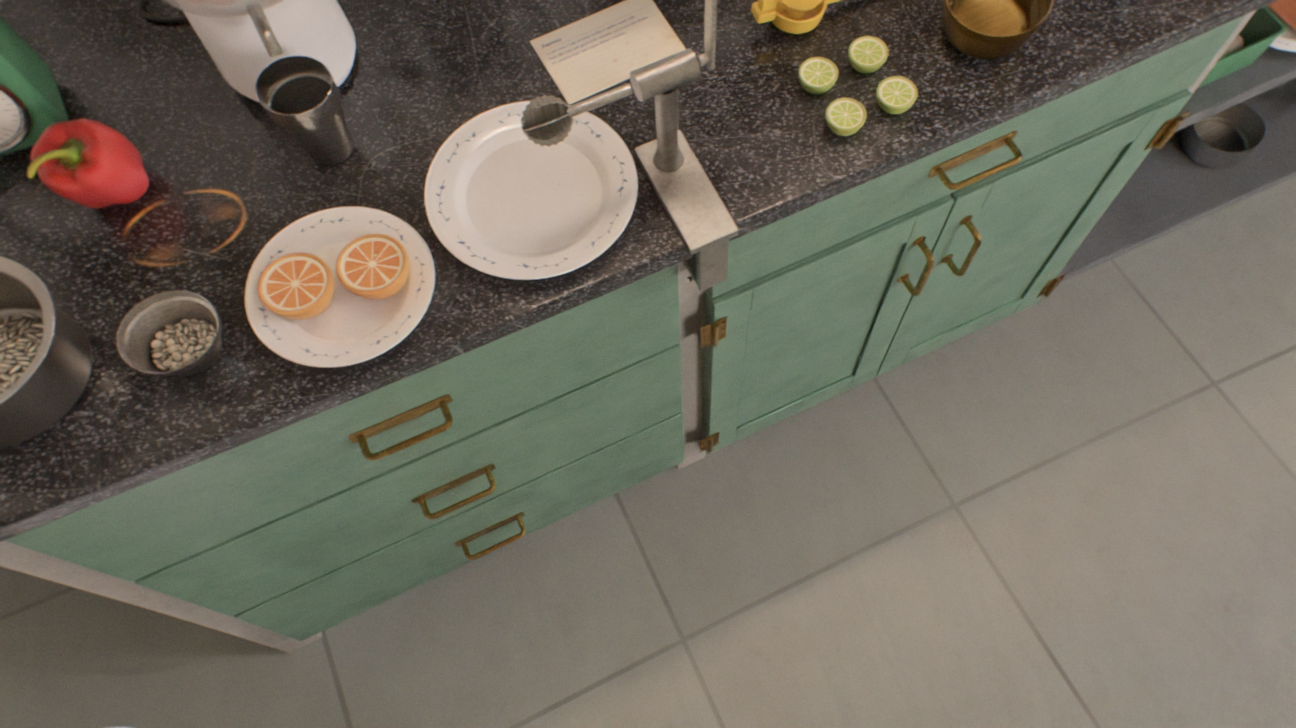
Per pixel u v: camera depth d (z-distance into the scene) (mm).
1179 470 1745
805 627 1635
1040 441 1770
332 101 926
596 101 857
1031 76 1035
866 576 1670
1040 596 1654
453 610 1656
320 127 937
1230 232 1948
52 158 913
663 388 1324
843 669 1606
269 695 1606
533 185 982
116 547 1019
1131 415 1789
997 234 1398
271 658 1631
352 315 921
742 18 1077
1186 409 1793
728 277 1117
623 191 963
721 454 1768
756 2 1041
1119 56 1043
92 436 879
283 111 964
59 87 1041
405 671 1616
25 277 857
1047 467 1749
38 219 974
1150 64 1150
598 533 1708
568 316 1022
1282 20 1550
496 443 1226
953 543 1693
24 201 983
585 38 1068
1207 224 1957
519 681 1606
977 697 1587
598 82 1042
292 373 902
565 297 935
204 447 877
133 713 1602
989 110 1018
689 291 1145
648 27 1073
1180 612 1642
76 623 1663
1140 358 1837
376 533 1303
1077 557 1681
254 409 887
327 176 995
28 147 1010
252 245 961
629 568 1681
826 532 1703
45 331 836
